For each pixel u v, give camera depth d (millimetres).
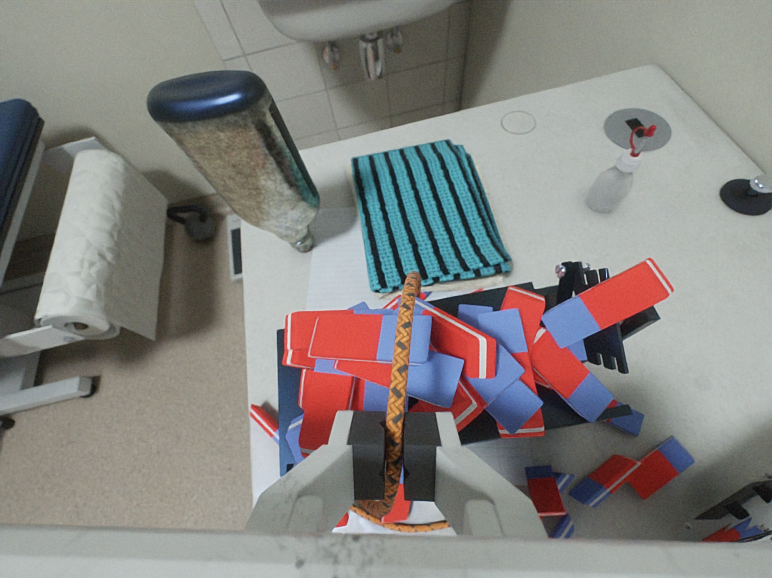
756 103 375
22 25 818
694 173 390
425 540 54
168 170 1244
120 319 806
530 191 403
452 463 81
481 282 350
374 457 88
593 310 171
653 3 461
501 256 330
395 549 52
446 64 1120
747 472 267
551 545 53
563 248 366
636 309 165
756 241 347
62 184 1201
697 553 52
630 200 383
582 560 50
